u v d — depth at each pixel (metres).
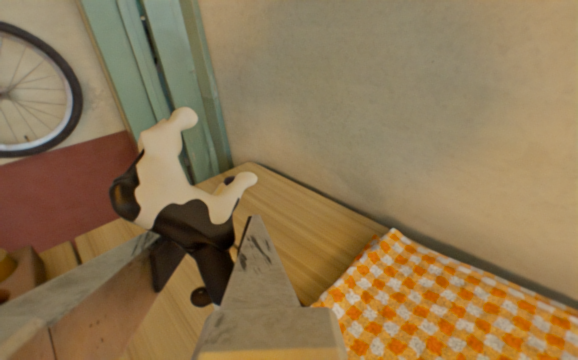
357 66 0.299
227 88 0.518
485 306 0.217
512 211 0.243
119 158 1.447
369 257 0.262
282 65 0.384
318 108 0.366
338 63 0.315
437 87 0.248
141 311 0.083
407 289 0.236
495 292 0.226
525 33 0.193
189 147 1.418
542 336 0.195
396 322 0.212
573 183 0.205
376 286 0.241
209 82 0.535
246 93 0.477
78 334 0.058
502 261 0.266
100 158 1.391
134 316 0.079
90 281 0.067
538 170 0.217
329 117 0.358
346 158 0.364
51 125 1.228
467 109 0.237
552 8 0.179
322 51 0.325
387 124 0.300
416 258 0.264
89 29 1.153
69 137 1.283
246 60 0.441
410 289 0.236
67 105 1.182
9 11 1.045
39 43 1.064
